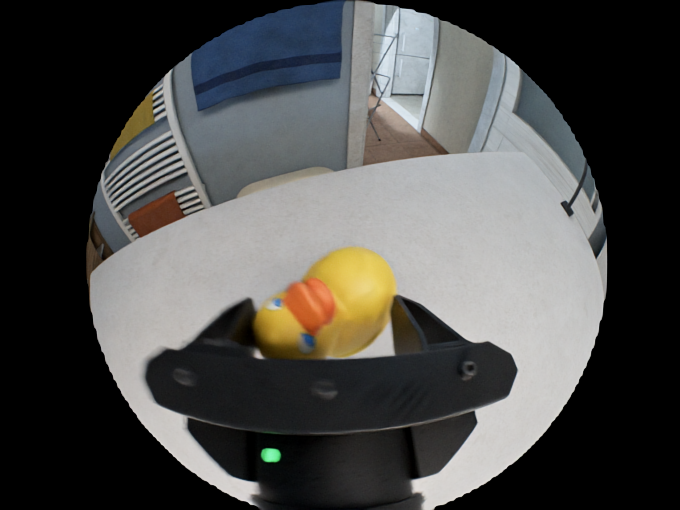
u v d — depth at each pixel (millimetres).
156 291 406
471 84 1340
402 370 60
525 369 348
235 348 66
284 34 467
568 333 375
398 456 59
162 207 831
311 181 561
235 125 786
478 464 257
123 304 380
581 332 369
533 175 659
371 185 559
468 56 1152
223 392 51
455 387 55
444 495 223
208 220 499
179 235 478
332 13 419
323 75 661
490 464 249
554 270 461
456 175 600
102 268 420
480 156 666
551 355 355
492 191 581
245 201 527
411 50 2176
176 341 361
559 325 388
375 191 550
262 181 985
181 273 431
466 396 53
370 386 57
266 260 452
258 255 457
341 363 62
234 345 67
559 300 420
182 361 56
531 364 351
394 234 490
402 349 116
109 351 307
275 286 427
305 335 111
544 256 481
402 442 67
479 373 58
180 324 378
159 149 629
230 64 492
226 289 419
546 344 369
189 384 51
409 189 559
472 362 58
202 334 100
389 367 61
